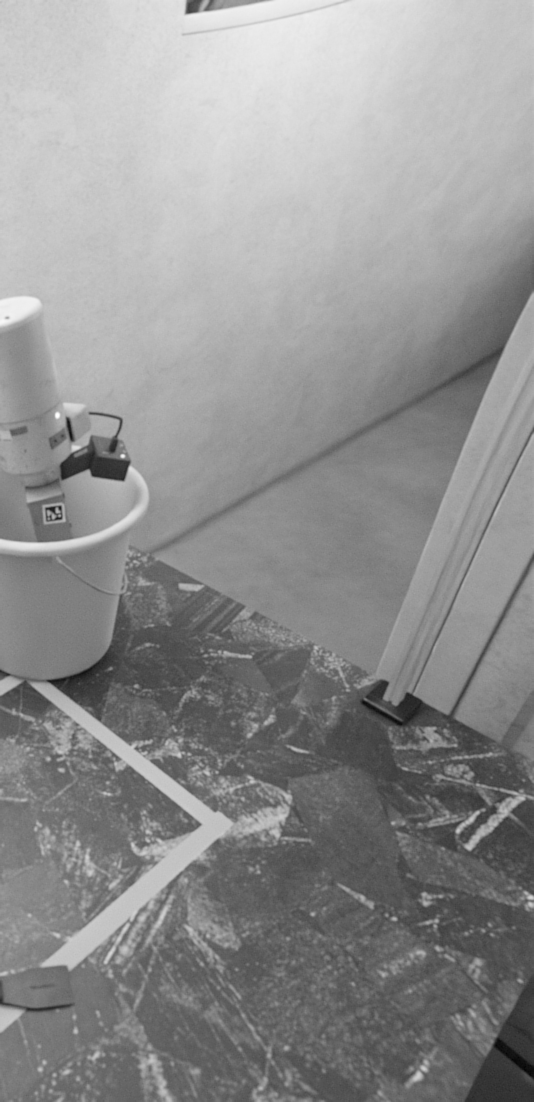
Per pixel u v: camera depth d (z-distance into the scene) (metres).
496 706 1.008
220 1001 0.696
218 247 2.050
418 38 2.197
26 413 0.828
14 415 0.831
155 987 0.710
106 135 1.619
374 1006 0.686
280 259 2.271
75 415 0.878
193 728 0.978
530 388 0.697
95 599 0.969
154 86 1.642
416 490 2.861
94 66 1.518
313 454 3.085
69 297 1.775
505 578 0.918
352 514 2.741
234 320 2.264
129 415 2.145
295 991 0.699
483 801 0.861
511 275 3.567
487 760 0.909
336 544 2.584
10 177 1.511
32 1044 0.674
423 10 2.151
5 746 0.969
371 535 2.619
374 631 2.197
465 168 2.756
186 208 1.893
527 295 3.840
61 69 1.471
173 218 1.879
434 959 0.719
